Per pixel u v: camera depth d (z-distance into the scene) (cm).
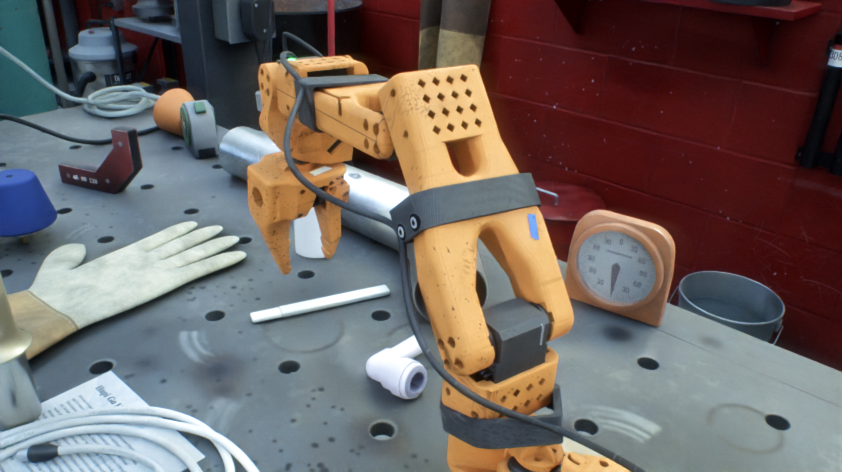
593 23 204.3
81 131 98.6
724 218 196.8
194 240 66.9
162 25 328.9
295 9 276.8
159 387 48.4
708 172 195.5
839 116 168.1
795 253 186.3
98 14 420.6
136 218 73.1
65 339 53.0
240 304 58.6
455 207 30.5
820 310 186.6
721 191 194.8
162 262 62.4
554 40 215.0
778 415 48.0
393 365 47.7
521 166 240.0
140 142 95.1
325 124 38.1
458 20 221.0
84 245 66.2
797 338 193.5
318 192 33.3
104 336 53.6
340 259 66.5
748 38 176.5
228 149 81.1
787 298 191.8
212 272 62.5
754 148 184.6
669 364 53.0
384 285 61.3
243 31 126.8
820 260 182.4
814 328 189.3
